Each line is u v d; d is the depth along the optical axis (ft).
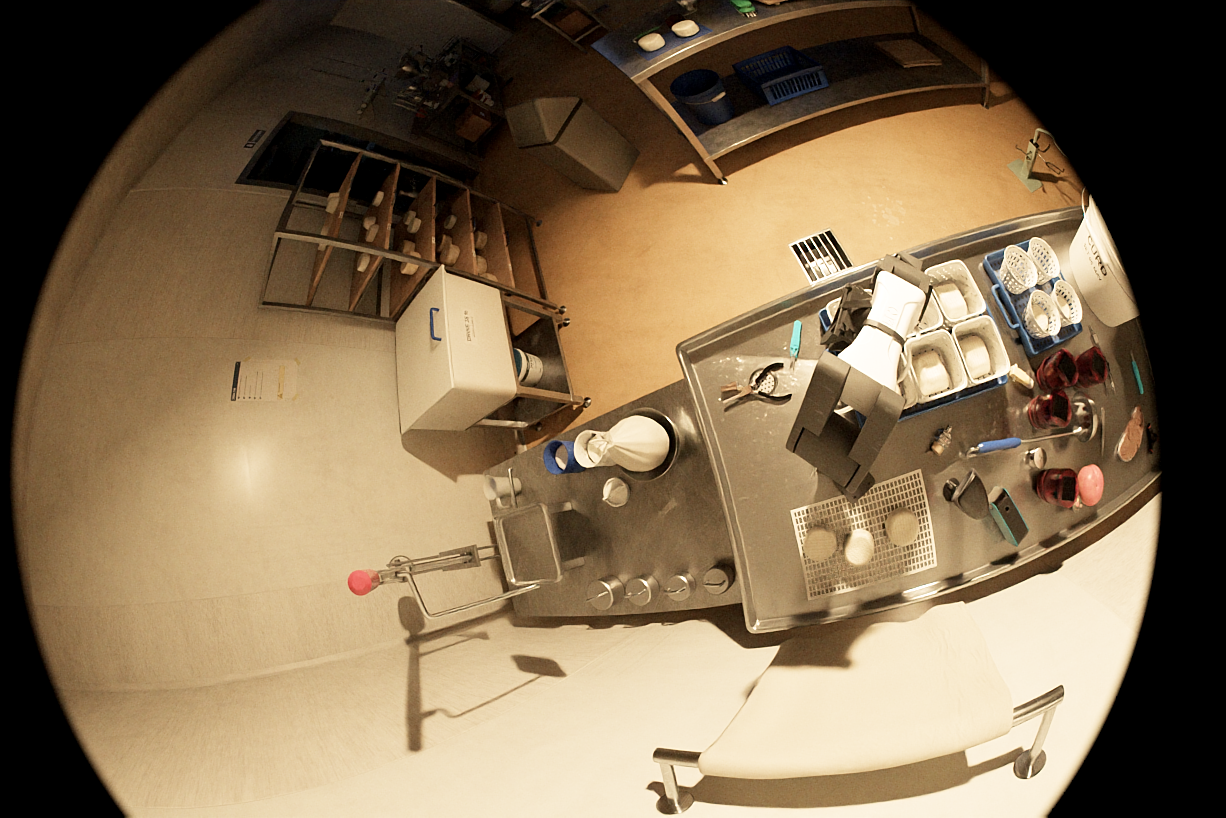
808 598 2.146
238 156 3.020
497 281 6.380
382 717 2.206
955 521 1.476
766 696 1.173
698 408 2.539
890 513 1.769
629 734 1.698
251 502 3.649
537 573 2.320
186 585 2.518
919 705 0.631
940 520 1.554
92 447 1.386
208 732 1.227
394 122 6.909
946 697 0.574
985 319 1.061
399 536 5.418
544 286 6.943
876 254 3.463
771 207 4.374
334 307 5.235
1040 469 0.975
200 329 3.111
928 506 1.609
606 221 6.429
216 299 3.323
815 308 2.040
